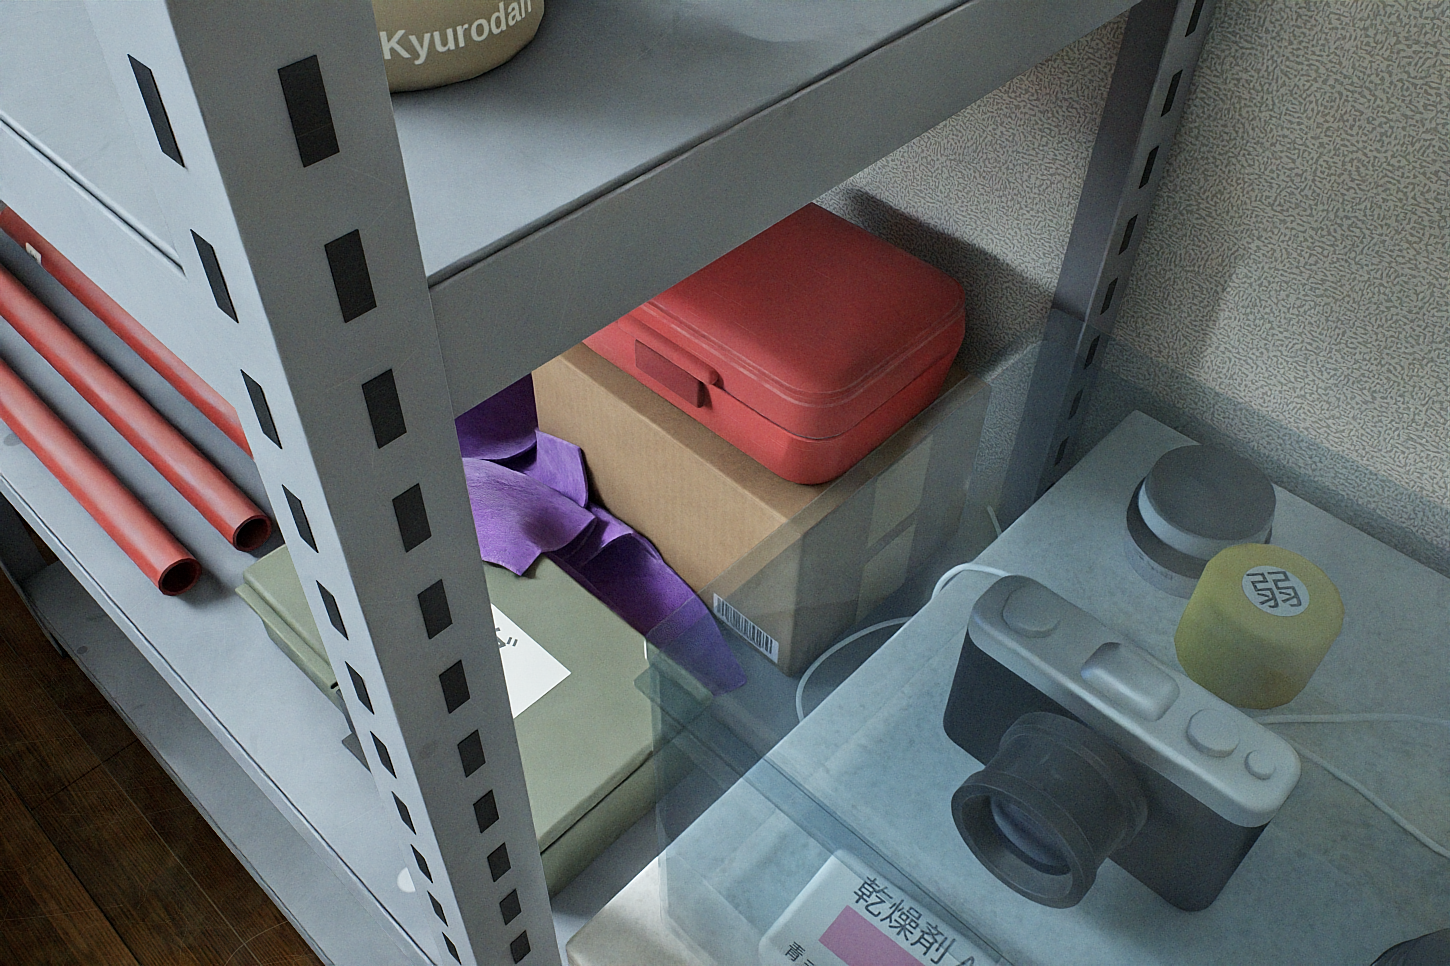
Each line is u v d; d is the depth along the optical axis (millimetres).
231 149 220
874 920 451
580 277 314
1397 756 527
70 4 370
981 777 449
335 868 653
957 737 517
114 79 234
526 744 608
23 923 1136
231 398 305
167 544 742
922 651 561
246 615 738
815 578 658
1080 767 443
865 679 550
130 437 816
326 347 260
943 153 694
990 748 504
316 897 1055
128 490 781
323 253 247
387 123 242
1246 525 552
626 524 759
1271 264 589
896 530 708
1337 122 531
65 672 1331
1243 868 490
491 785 414
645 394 689
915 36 372
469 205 299
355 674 358
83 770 1248
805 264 652
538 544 699
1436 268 535
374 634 323
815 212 687
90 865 1177
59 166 313
